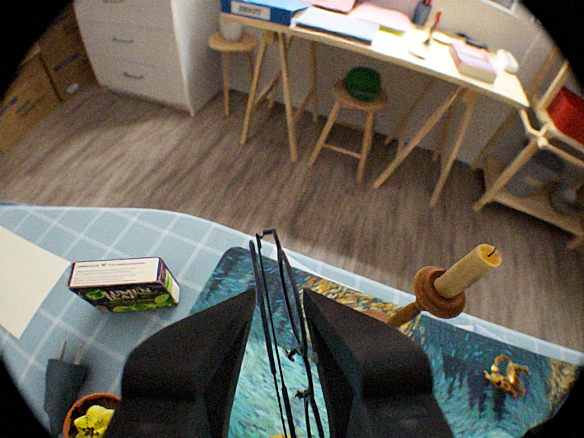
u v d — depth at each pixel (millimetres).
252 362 277
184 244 345
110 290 241
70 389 223
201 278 323
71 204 1338
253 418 249
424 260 1380
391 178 1687
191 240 349
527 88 1347
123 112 1788
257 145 1724
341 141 1835
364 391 65
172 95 1718
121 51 1558
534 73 1288
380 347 73
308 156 1717
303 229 1407
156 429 55
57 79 1676
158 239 345
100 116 1747
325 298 120
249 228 1375
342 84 1391
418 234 1468
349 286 337
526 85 1355
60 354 238
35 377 238
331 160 1719
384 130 1906
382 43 1059
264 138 1768
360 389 65
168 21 1324
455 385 281
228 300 116
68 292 293
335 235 1407
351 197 1564
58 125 1666
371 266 1329
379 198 1583
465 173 1804
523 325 1229
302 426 249
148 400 62
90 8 1355
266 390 264
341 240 1394
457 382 283
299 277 335
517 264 1430
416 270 1343
